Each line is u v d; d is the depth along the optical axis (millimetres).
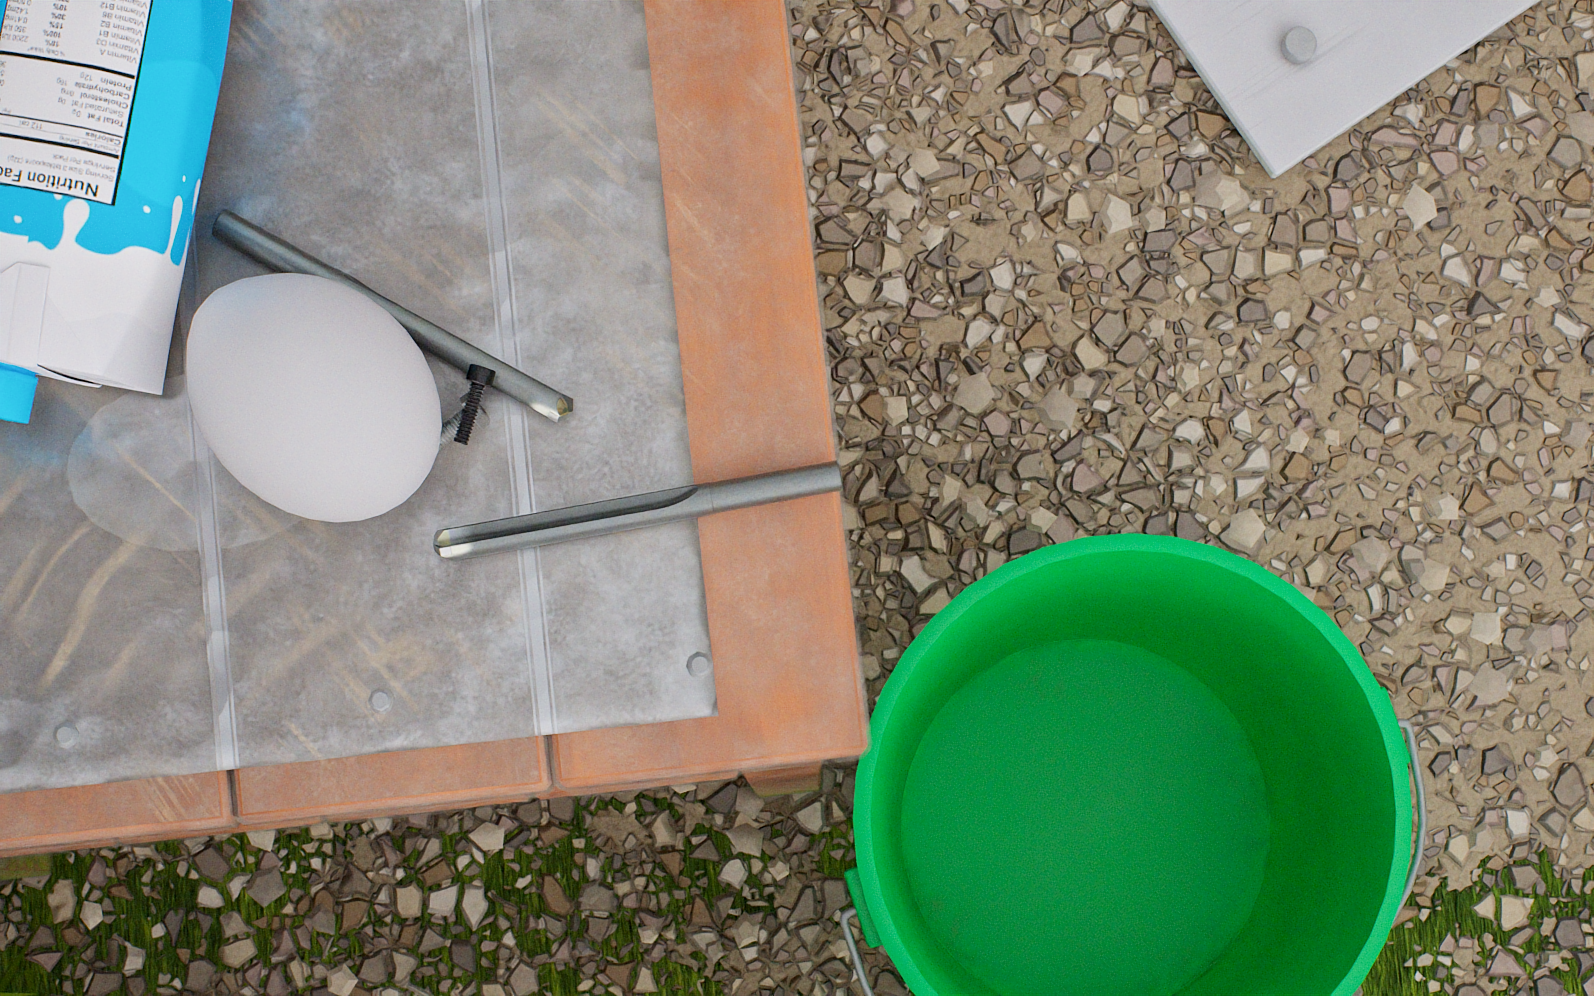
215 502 830
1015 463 1499
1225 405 1502
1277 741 1415
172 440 832
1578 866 1470
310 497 783
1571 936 1466
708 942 1466
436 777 820
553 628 825
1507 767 1477
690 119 845
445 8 850
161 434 833
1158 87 1525
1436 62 1511
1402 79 1509
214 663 824
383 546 829
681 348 836
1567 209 1516
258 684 823
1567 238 1514
